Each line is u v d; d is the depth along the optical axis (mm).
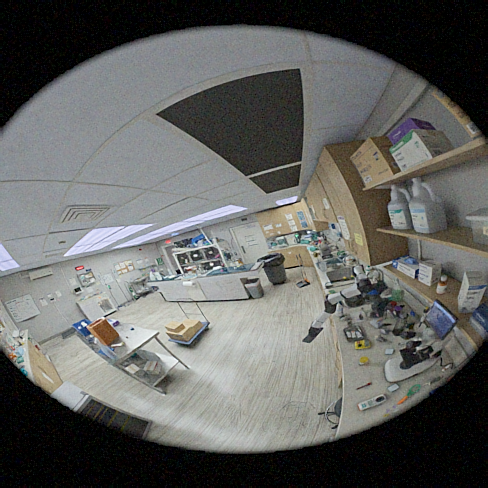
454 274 298
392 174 435
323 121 578
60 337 1721
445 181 263
